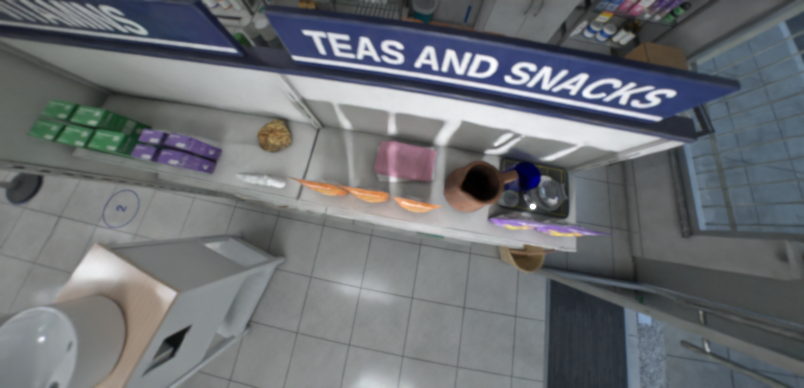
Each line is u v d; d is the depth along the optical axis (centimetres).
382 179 61.7
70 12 34.3
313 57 36.3
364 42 31.1
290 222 158.4
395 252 153.2
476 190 59.3
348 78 38.3
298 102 51.5
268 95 53.0
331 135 65.9
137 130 63.1
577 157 54.9
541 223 42.7
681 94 28.4
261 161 63.7
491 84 34.9
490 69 31.7
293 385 130.9
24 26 40.5
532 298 144.8
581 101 34.3
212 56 39.8
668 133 35.7
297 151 64.5
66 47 45.8
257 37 62.2
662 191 140.3
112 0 30.3
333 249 153.5
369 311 142.8
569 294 145.0
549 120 41.2
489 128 49.3
